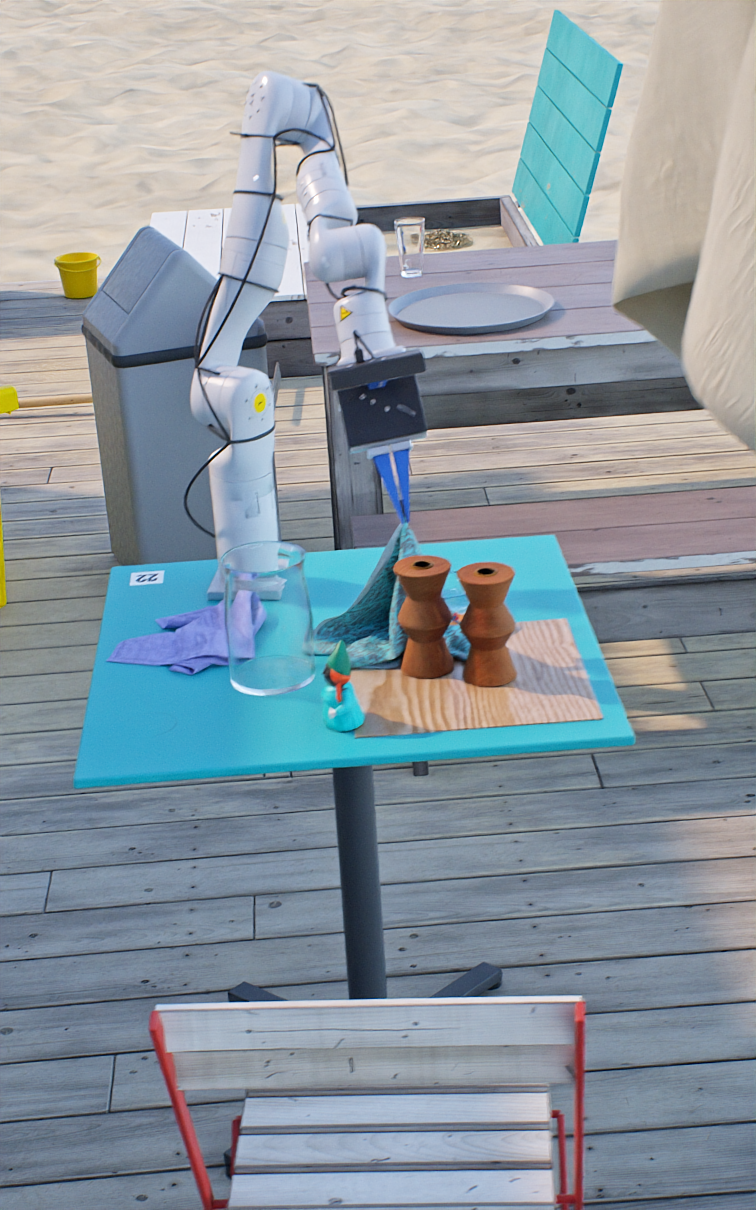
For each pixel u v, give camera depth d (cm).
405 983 324.5
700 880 348.8
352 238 260.4
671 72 186.8
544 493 533.9
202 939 340.2
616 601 391.8
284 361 645.5
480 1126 219.7
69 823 380.5
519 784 384.5
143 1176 284.7
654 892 345.9
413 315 423.2
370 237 260.8
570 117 674.9
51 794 391.8
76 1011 322.9
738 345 160.6
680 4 181.6
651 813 371.2
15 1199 282.1
